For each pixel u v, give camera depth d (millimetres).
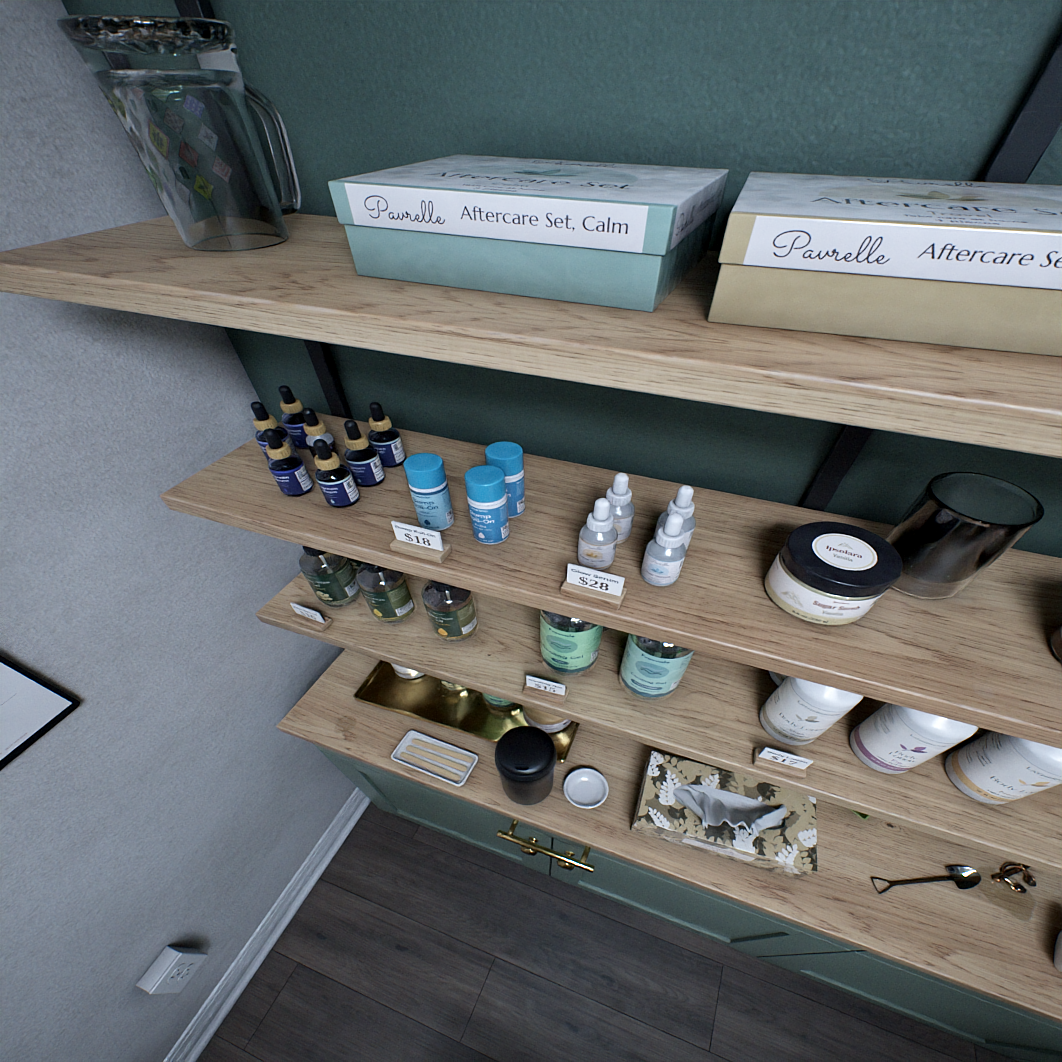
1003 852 588
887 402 262
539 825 863
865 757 643
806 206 286
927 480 553
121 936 921
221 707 961
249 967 1324
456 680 750
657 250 301
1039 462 502
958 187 333
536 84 413
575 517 593
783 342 297
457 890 1463
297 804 1311
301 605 839
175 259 414
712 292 361
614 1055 1221
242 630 946
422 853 1531
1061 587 517
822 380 265
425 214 332
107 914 877
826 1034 1249
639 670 655
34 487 586
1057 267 253
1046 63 316
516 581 520
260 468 662
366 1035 1244
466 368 643
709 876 808
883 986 1066
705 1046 1233
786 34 350
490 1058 1216
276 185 547
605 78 397
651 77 388
